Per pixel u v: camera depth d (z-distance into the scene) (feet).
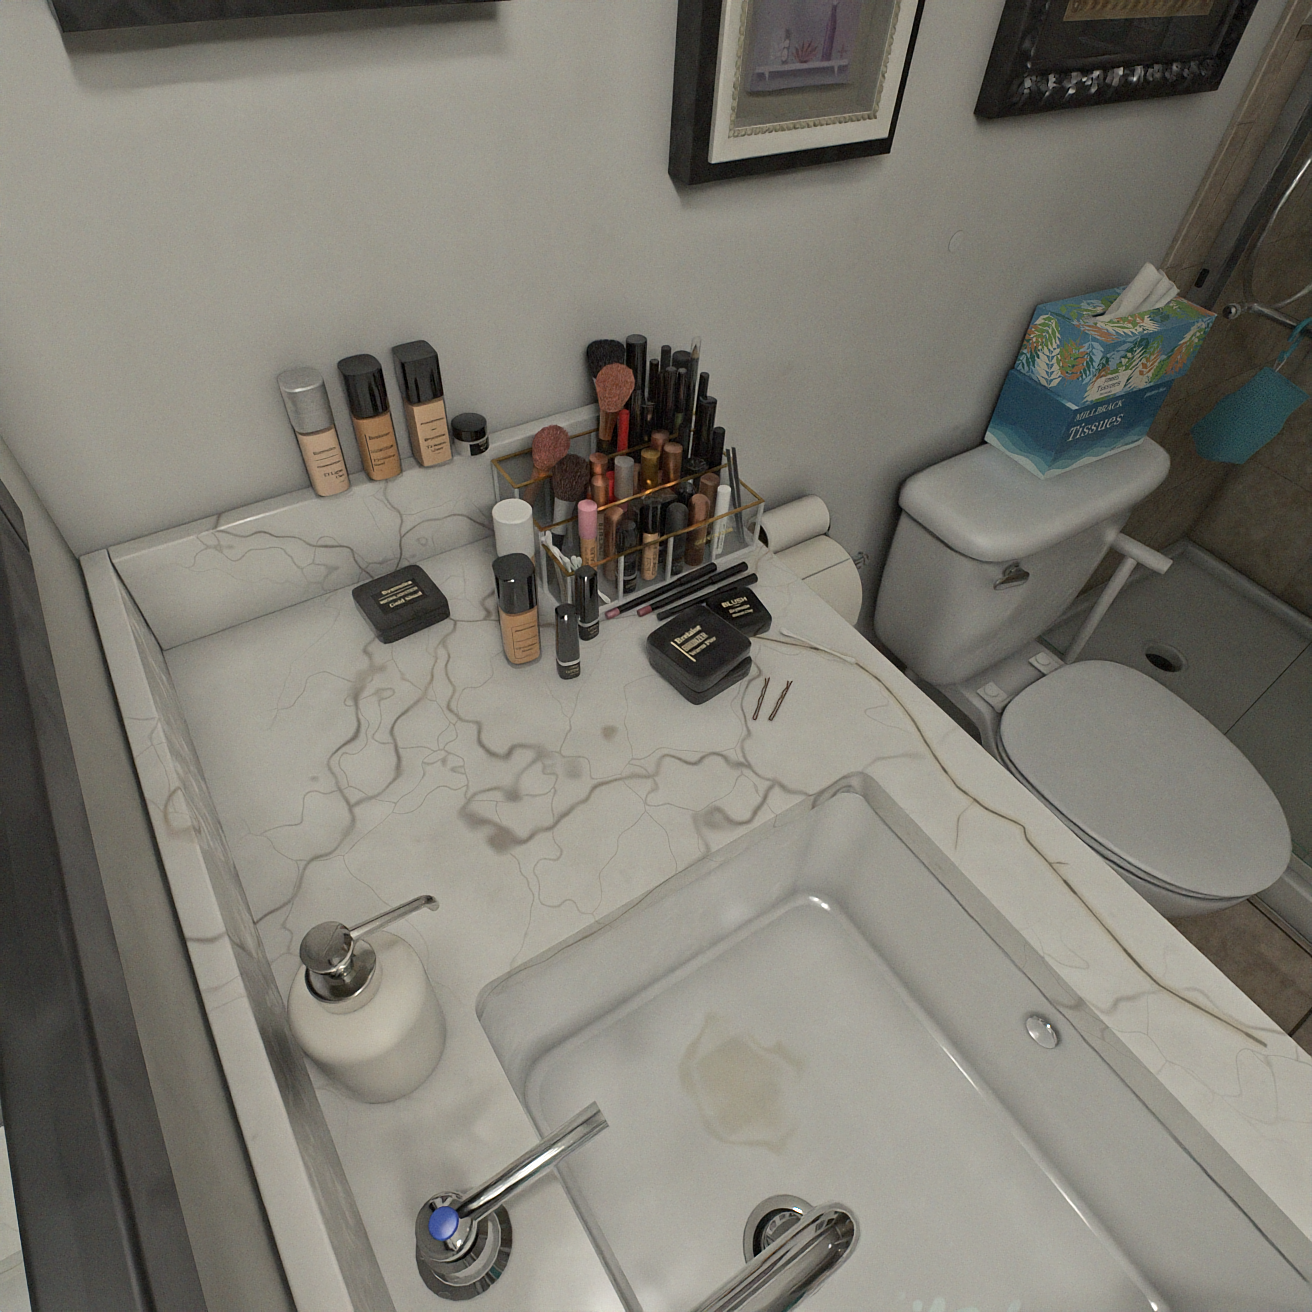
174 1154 0.930
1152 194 3.589
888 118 2.354
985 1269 1.878
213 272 1.770
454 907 1.804
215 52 1.524
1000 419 3.950
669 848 1.934
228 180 1.674
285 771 2.010
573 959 1.906
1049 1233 1.933
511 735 2.125
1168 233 3.881
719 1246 1.882
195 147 1.605
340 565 2.387
